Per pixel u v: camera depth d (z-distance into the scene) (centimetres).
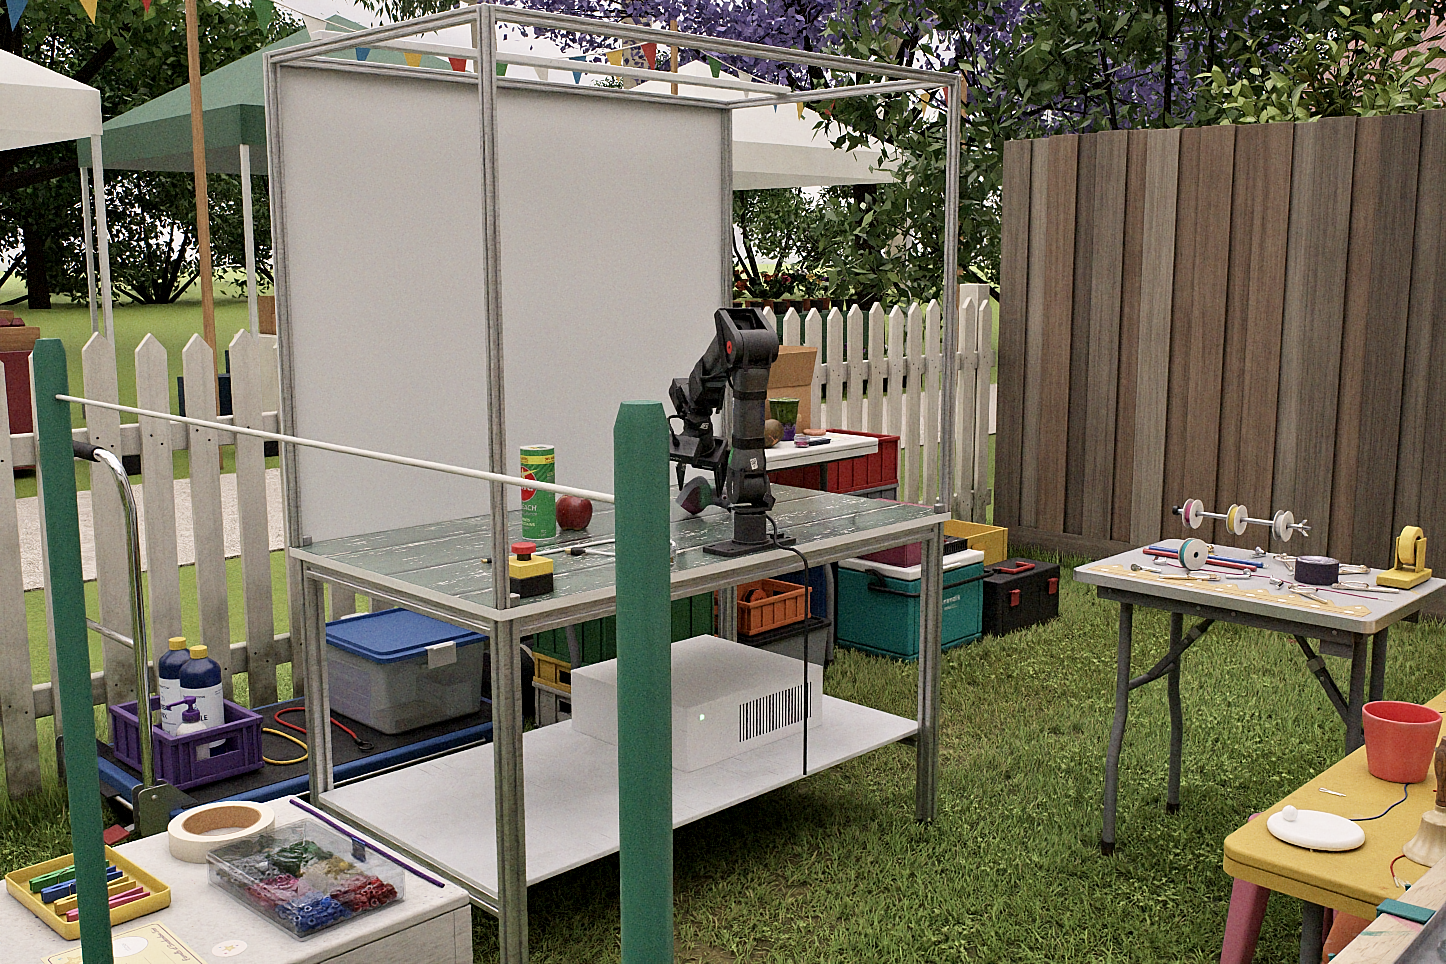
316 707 264.4
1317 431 481.0
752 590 411.9
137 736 286.2
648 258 317.2
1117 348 531.6
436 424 281.8
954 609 439.8
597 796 265.3
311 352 260.4
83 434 313.3
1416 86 554.9
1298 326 482.8
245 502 341.2
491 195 204.3
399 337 273.4
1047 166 545.5
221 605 339.7
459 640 318.7
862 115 735.6
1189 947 250.5
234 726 283.0
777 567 260.9
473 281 284.2
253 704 348.7
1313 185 473.6
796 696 298.4
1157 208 513.5
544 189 294.3
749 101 321.8
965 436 558.5
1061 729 366.2
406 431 277.0
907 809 316.4
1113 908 267.3
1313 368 479.5
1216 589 264.9
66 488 97.2
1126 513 538.3
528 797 264.9
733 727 285.3
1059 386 551.5
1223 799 321.3
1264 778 329.4
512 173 288.1
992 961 246.1
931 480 545.2
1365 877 168.7
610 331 311.6
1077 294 542.6
